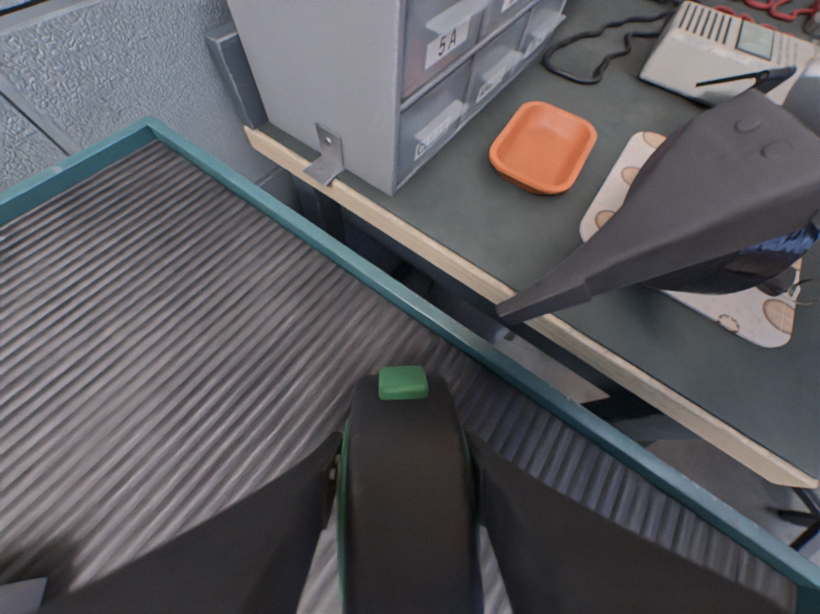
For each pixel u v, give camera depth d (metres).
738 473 1.056
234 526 0.059
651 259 0.084
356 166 0.303
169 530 0.128
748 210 0.071
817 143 0.066
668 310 0.276
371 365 0.164
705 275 0.206
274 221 0.198
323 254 0.193
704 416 0.241
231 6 0.247
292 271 0.184
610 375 0.273
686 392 0.244
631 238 0.083
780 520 1.005
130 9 0.222
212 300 0.172
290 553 0.059
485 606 0.126
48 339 0.157
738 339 0.269
